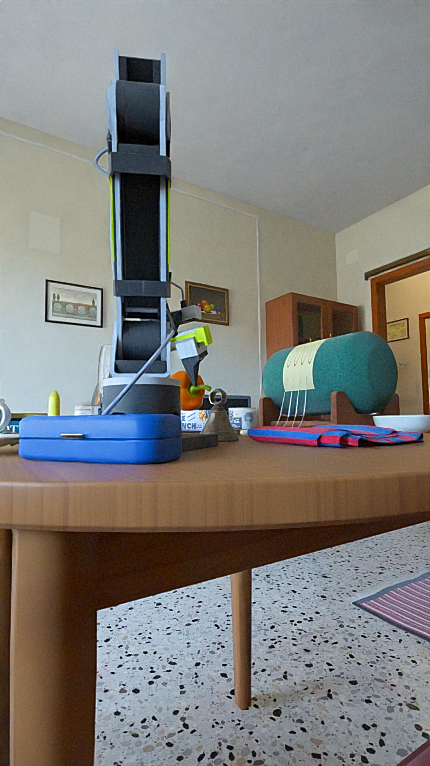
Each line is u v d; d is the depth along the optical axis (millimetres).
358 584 1789
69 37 2064
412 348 5296
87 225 2860
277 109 2565
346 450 411
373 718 995
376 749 903
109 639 1368
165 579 322
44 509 228
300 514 227
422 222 3465
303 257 4033
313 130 2757
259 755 891
